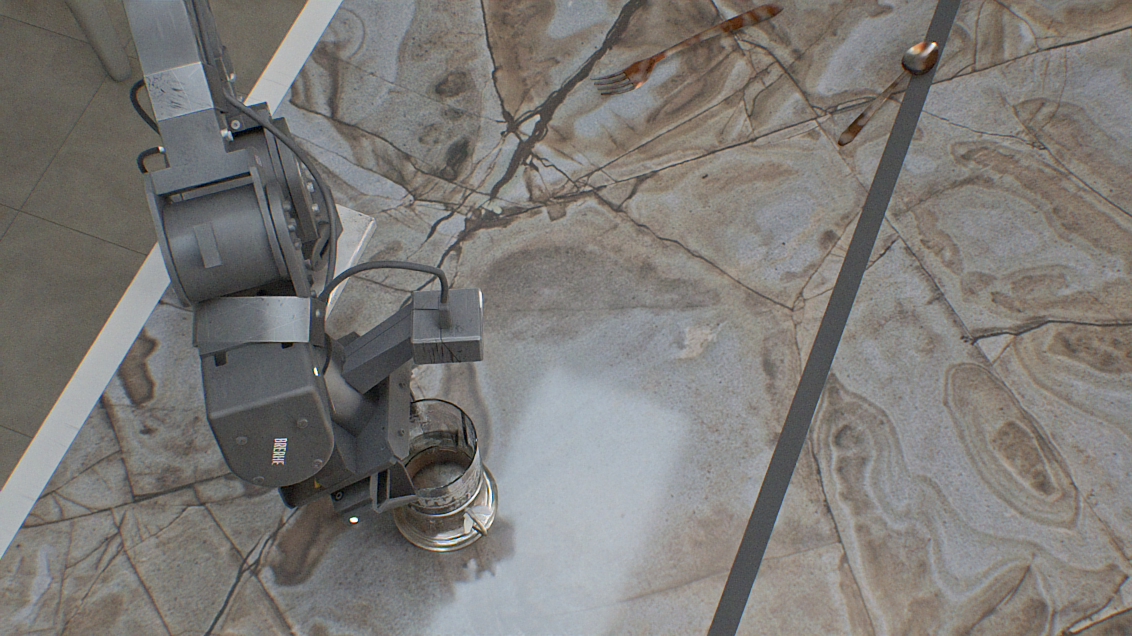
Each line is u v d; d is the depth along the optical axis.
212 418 0.702
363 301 1.050
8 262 2.040
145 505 0.977
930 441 0.994
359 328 1.040
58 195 2.092
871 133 1.117
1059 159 1.104
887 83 1.139
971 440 0.995
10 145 2.135
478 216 1.084
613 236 1.075
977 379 1.016
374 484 0.813
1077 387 1.013
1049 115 1.123
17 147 2.133
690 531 0.965
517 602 0.943
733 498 0.976
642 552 0.959
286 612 0.941
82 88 2.183
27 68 2.202
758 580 0.949
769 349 1.029
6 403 1.936
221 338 0.739
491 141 1.116
